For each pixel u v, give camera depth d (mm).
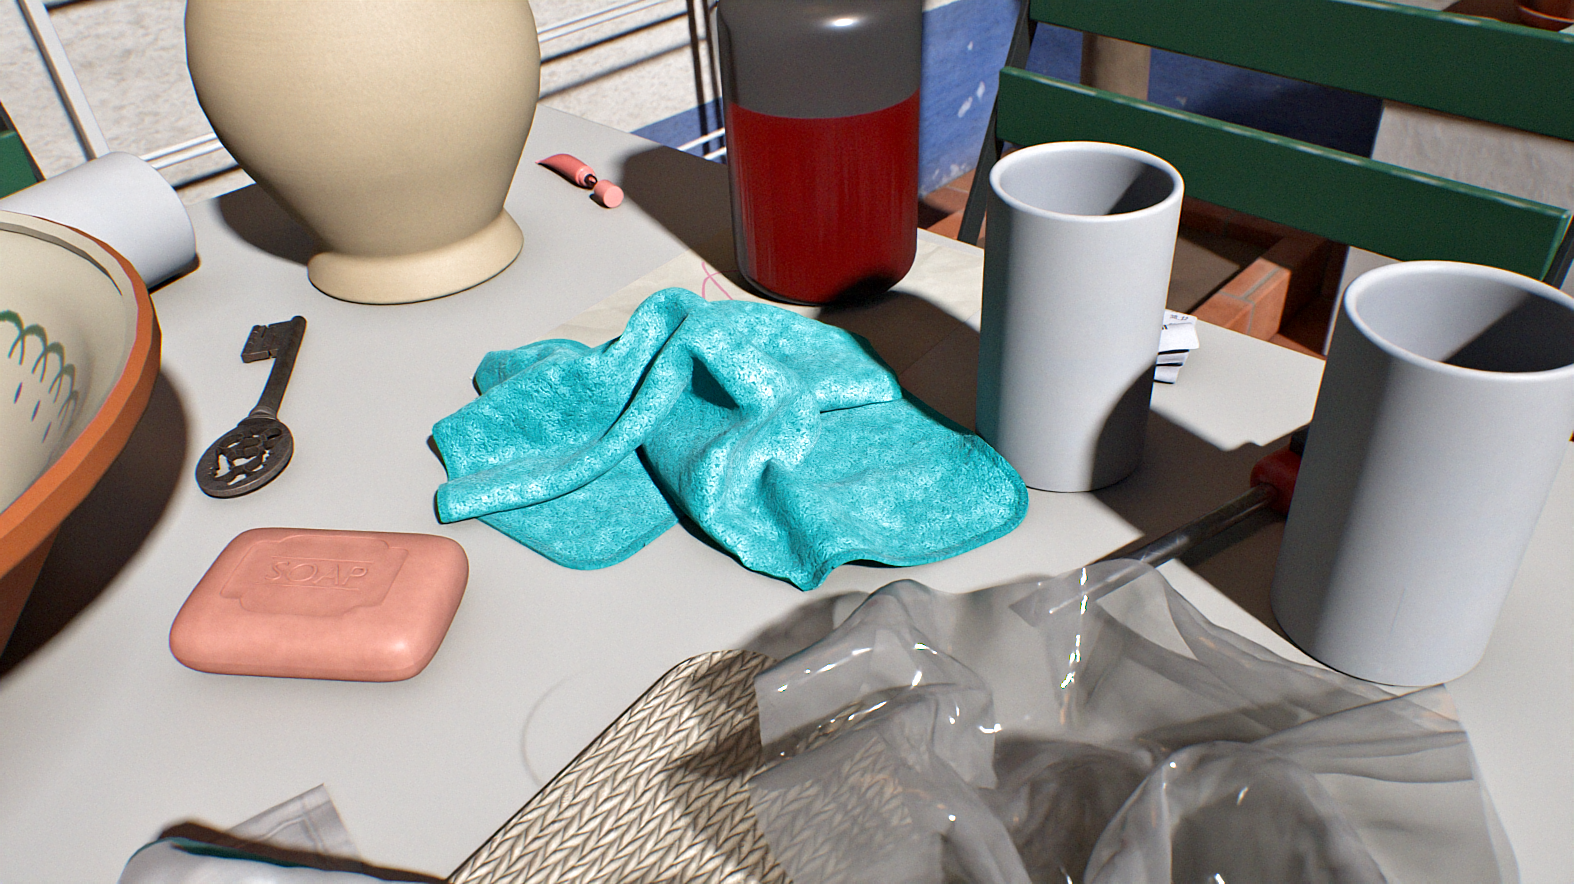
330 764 394
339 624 409
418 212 612
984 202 1058
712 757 384
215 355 610
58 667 435
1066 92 959
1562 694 395
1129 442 485
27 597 413
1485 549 366
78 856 369
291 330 610
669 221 715
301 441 545
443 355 601
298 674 413
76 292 454
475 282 655
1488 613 386
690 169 777
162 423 562
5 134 970
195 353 613
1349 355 361
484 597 456
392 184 589
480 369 563
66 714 416
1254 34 865
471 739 400
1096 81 1807
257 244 714
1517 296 377
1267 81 2200
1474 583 374
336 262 647
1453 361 399
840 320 612
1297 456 472
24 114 1215
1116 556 459
